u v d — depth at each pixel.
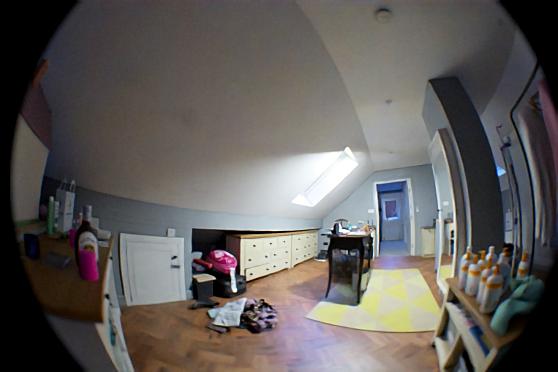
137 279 0.912
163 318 0.814
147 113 0.739
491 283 0.186
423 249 2.694
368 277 2.070
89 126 0.475
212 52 0.713
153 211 1.227
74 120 0.355
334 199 3.881
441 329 0.445
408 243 3.626
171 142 0.990
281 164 1.867
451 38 0.508
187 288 1.343
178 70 0.681
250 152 1.496
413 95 1.340
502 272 0.189
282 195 2.407
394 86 1.296
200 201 1.597
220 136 1.202
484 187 0.670
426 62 0.875
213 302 1.285
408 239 3.660
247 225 2.278
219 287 1.596
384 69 1.122
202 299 1.281
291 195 2.554
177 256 1.341
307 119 1.548
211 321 0.992
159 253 1.184
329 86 1.352
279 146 1.637
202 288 1.432
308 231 3.796
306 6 0.669
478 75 0.649
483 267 0.328
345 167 3.198
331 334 0.932
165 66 0.614
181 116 0.907
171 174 1.171
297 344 0.831
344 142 2.213
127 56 0.415
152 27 0.391
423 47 0.743
